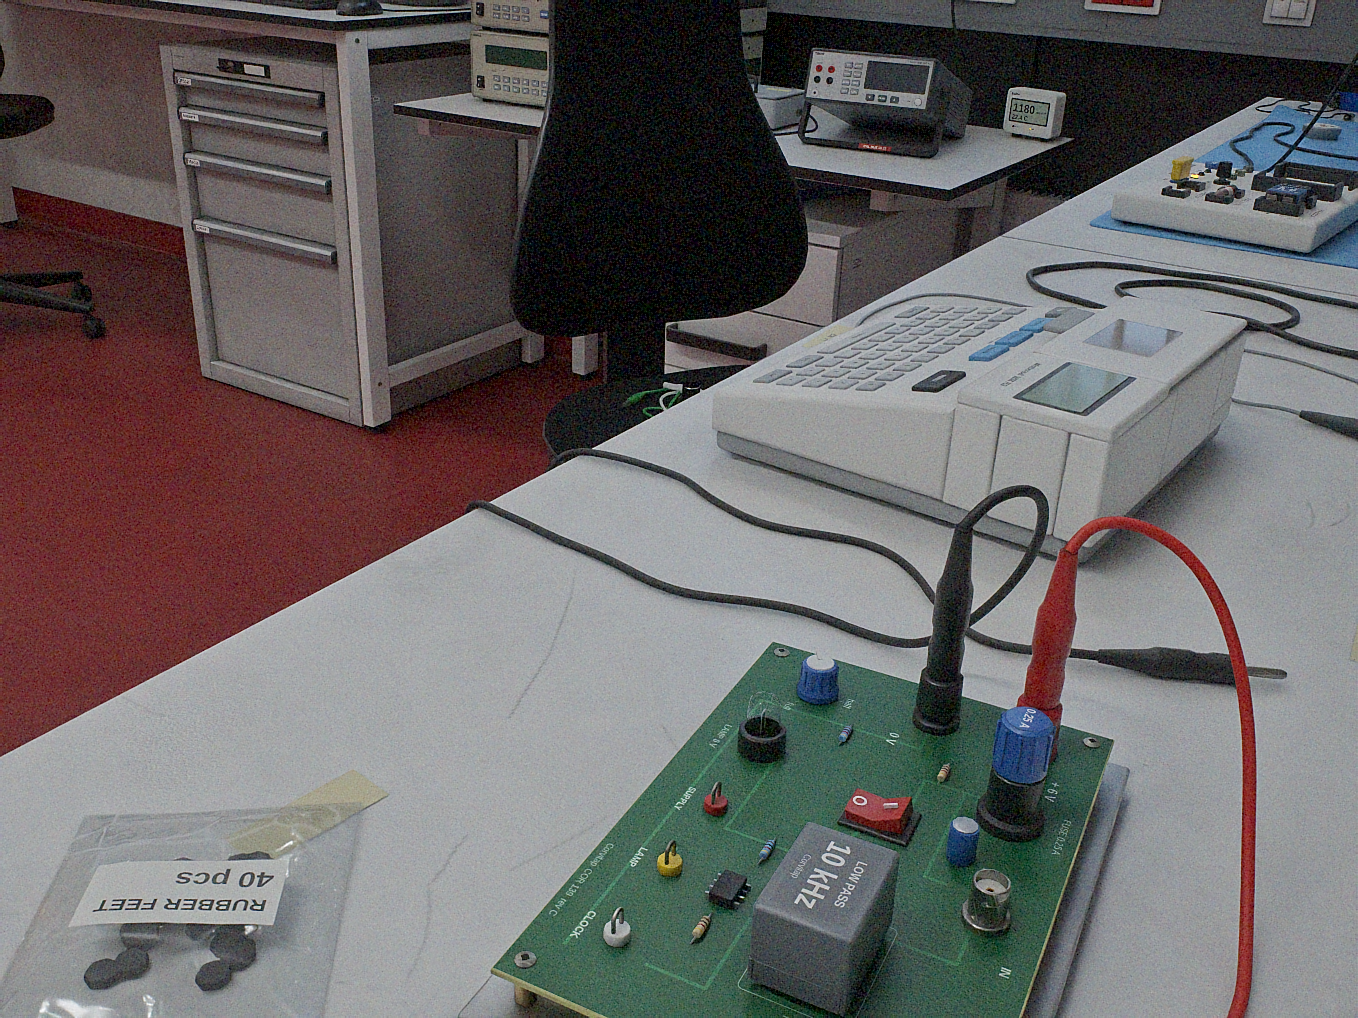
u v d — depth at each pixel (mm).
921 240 2479
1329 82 2326
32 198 4611
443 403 3154
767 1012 294
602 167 1562
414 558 530
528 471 2805
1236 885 370
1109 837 374
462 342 3145
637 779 403
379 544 2470
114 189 4339
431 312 3079
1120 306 667
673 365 2455
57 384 3172
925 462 565
